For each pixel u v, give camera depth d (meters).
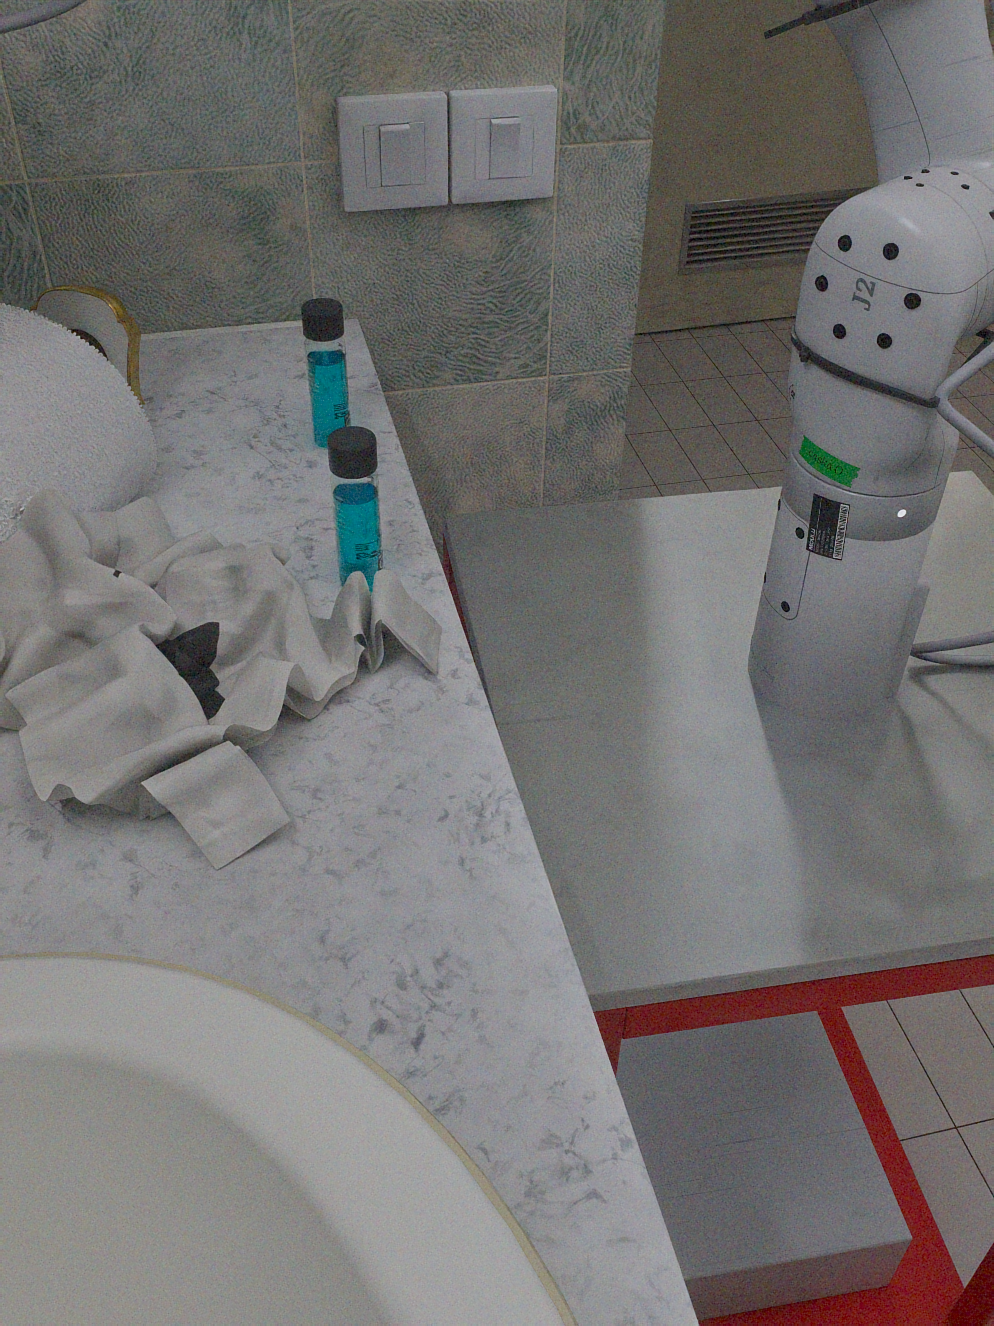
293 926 0.577
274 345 1.011
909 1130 1.463
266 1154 0.491
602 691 0.823
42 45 0.869
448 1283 0.447
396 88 0.943
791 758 0.779
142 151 0.929
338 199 0.986
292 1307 0.497
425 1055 0.528
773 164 2.796
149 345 1.007
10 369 0.735
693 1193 1.145
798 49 2.642
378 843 0.616
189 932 0.574
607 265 1.077
